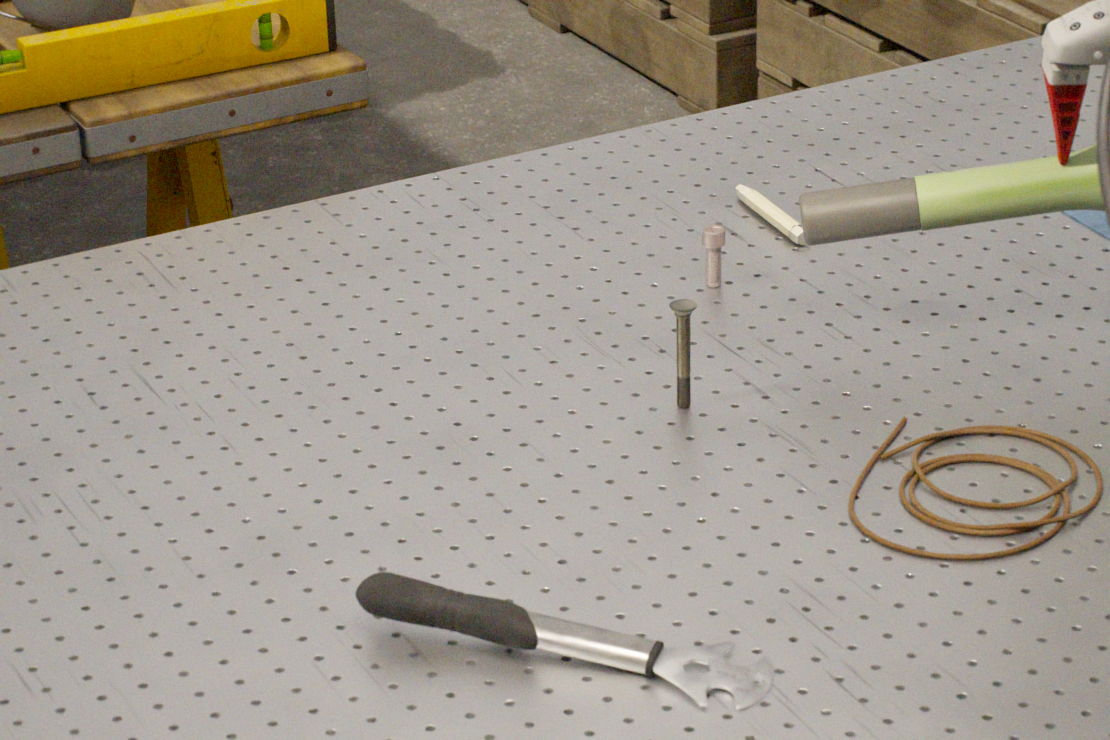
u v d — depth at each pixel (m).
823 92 2.447
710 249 2.070
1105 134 1.314
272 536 1.768
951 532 1.752
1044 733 1.551
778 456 1.847
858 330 2.014
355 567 1.731
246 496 1.816
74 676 1.627
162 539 1.768
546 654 1.636
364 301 2.079
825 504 1.788
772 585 1.700
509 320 2.043
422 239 2.178
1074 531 1.749
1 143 2.278
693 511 1.784
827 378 1.947
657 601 1.686
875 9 3.889
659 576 1.712
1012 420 1.884
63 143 2.304
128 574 1.730
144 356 2.005
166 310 2.073
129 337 2.033
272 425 1.904
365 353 2.000
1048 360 1.964
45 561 1.747
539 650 1.640
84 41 2.325
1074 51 1.853
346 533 1.771
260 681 1.618
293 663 1.634
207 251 2.168
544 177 2.284
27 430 1.906
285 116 2.396
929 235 2.162
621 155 2.323
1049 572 1.706
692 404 1.917
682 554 1.736
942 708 1.575
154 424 1.909
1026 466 1.819
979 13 3.673
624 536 1.757
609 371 1.965
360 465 1.850
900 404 1.909
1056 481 1.800
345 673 1.623
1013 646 1.632
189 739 1.566
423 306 2.068
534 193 2.255
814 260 2.127
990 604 1.674
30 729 1.579
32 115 2.315
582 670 1.620
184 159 2.651
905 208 1.947
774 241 2.159
